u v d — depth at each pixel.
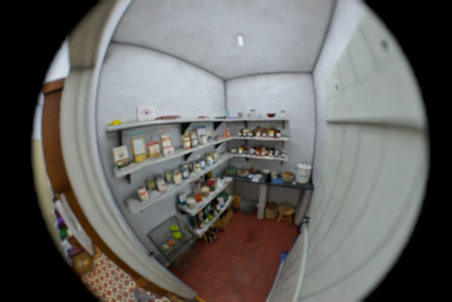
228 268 0.990
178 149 1.128
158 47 0.688
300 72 1.358
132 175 0.749
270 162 1.958
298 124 1.603
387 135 0.074
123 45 0.399
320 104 1.168
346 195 0.234
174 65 0.987
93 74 0.128
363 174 0.162
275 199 2.056
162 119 0.831
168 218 1.078
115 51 0.363
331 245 0.203
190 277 0.800
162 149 0.946
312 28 0.414
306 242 0.455
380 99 0.071
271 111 1.755
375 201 0.090
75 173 0.120
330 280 0.085
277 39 0.720
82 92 0.109
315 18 0.286
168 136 0.981
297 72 1.381
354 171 0.213
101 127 0.475
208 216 1.423
